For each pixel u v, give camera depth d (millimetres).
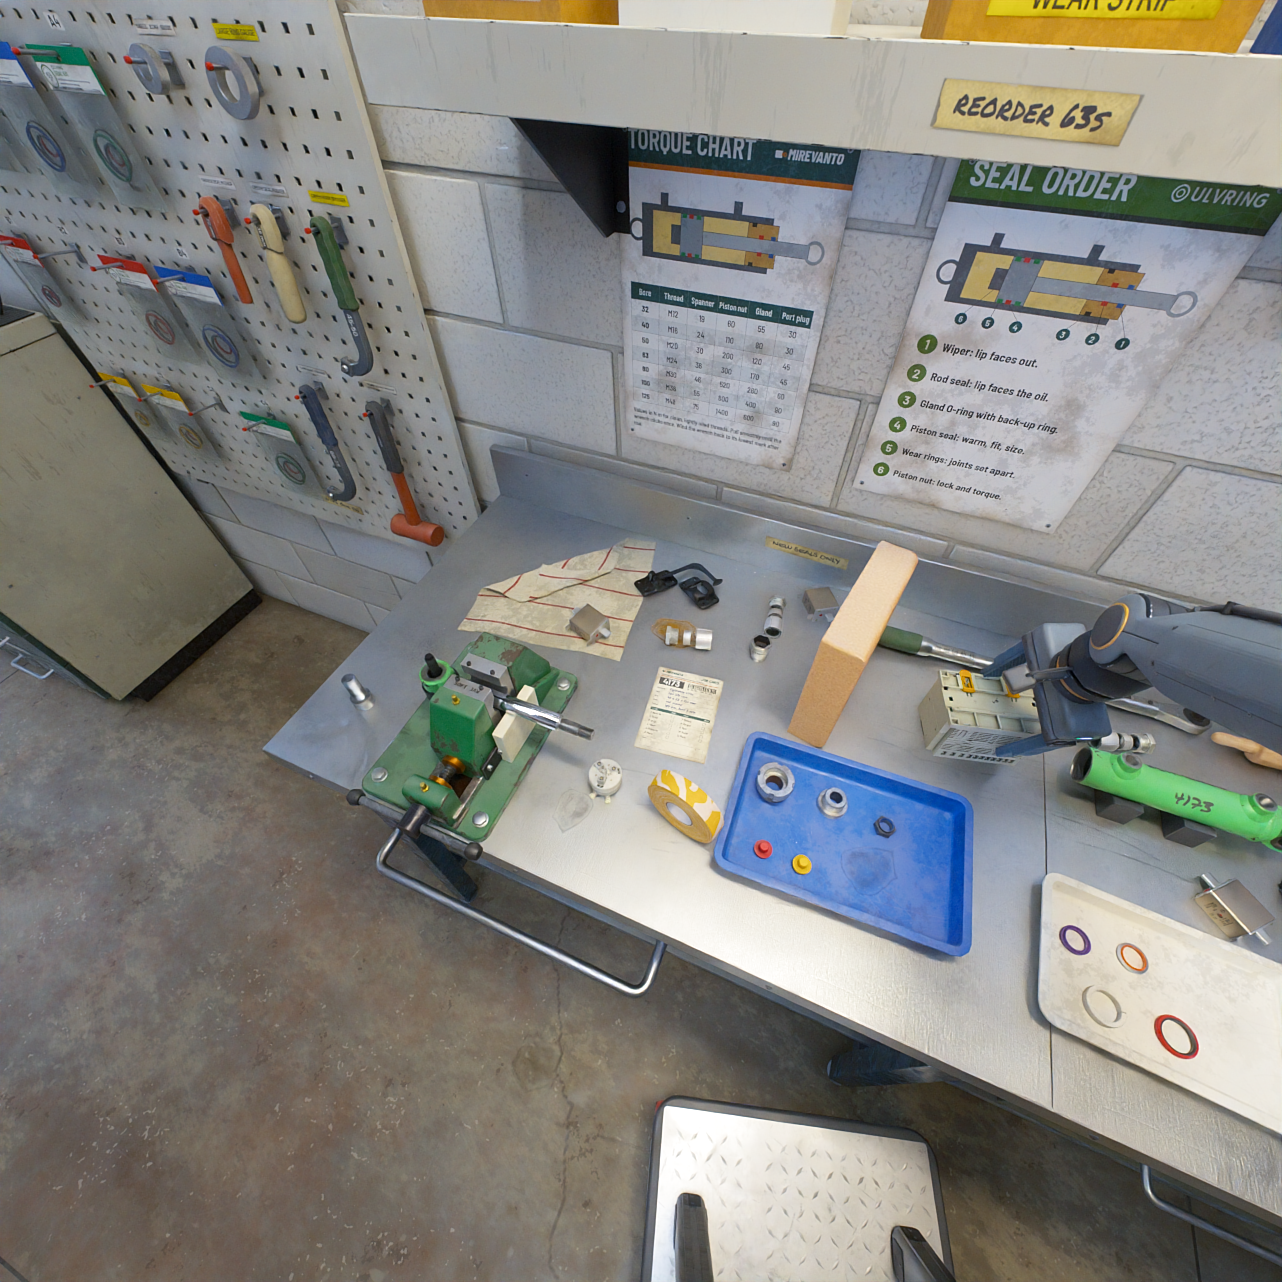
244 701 1910
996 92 373
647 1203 1021
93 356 1410
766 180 670
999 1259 1108
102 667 1734
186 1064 1297
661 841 736
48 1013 1358
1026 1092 577
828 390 827
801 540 974
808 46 392
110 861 1580
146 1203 1155
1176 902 690
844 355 781
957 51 367
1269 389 635
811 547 977
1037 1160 1198
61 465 1502
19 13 886
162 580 1819
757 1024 1346
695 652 930
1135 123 360
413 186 843
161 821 1651
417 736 813
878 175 633
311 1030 1337
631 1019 1352
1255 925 648
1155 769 720
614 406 986
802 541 975
